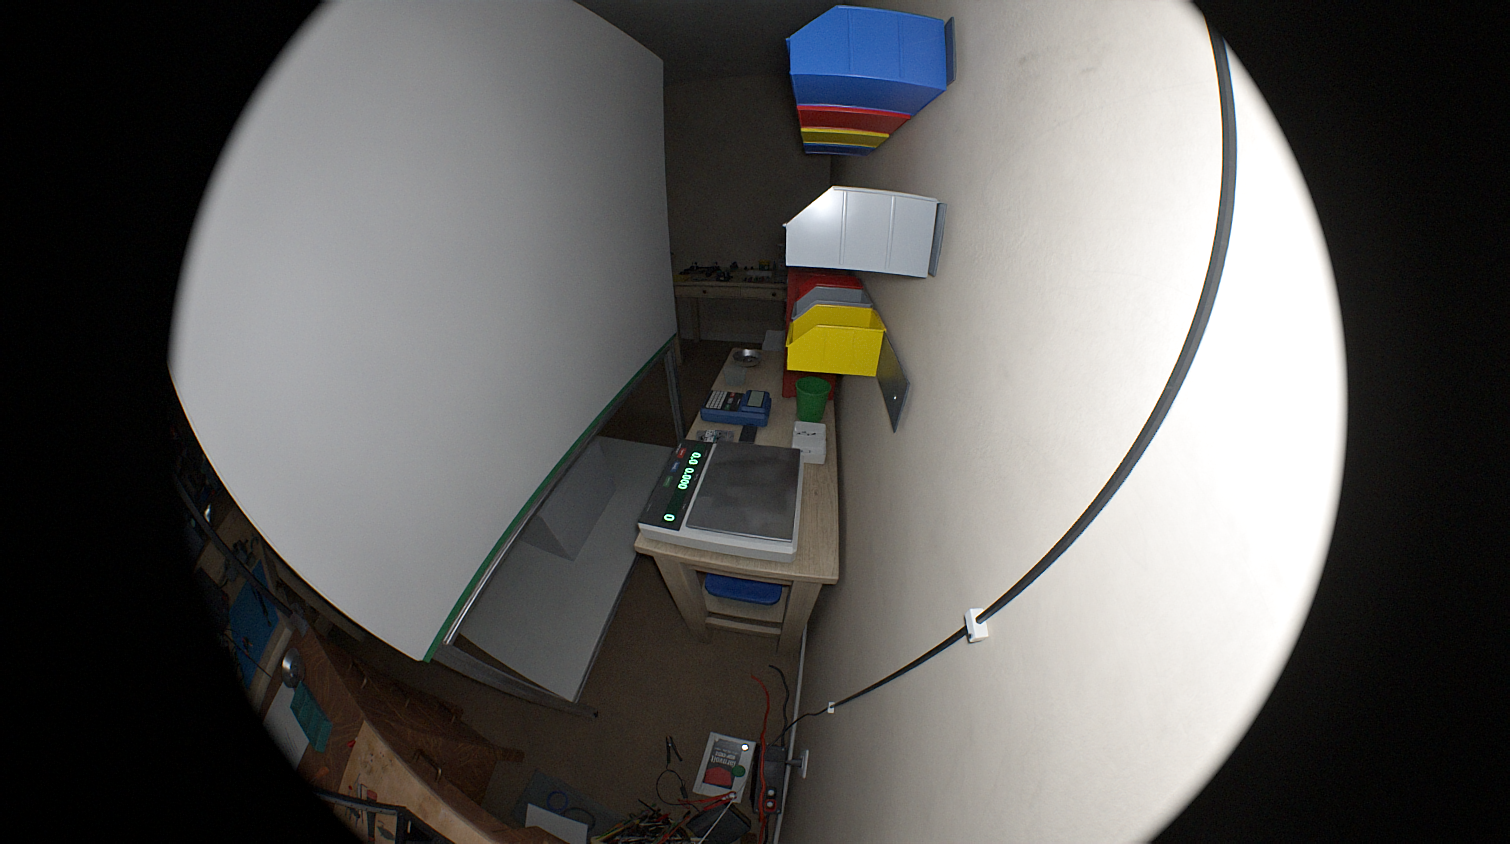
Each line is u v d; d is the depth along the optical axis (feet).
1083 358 0.320
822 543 1.959
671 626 3.453
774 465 2.215
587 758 1.918
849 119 1.053
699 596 2.659
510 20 0.696
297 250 0.314
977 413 0.635
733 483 2.076
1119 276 0.237
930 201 0.769
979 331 0.642
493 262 1.351
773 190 7.835
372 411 0.778
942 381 0.845
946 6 0.429
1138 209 0.179
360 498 0.694
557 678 2.179
